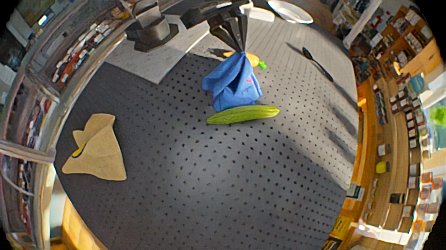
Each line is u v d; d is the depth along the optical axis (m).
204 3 0.126
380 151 0.396
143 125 0.343
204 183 0.302
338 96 0.376
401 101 0.290
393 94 0.405
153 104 0.361
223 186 0.299
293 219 0.268
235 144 0.328
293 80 0.386
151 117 0.350
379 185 0.329
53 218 0.626
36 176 0.407
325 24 2.066
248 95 0.355
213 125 0.342
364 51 0.892
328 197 0.277
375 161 0.413
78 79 0.706
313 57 0.429
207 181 0.303
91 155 0.236
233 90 0.333
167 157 0.319
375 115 0.500
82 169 0.239
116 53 0.433
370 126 0.546
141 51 0.419
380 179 0.366
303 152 0.319
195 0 0.582
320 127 0.339
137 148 0.325
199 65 0.400
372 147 0.464
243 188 0.297
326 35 0.508
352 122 0.344
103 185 0.291
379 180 0.337
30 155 0.158
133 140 0.331
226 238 0.260
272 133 0.335
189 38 0.432
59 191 0.826
